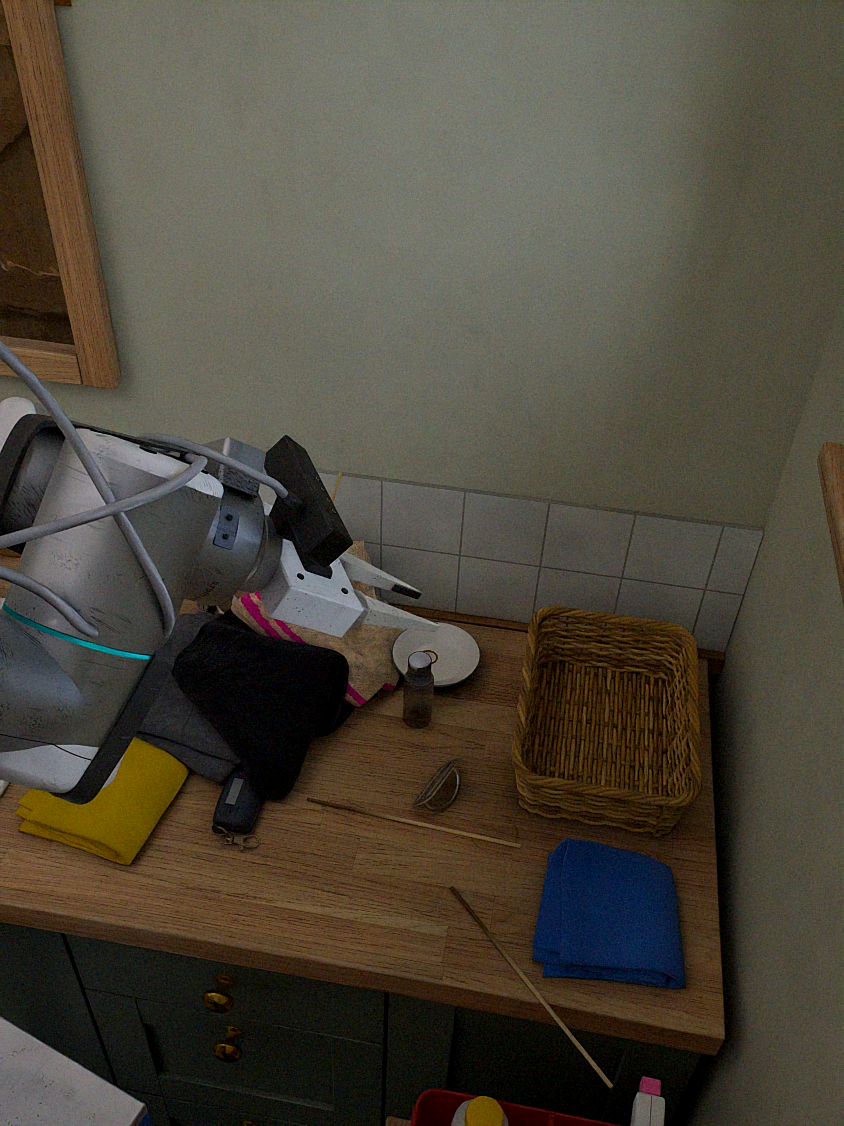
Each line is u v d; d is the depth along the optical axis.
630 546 1.253
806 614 0.980
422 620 0.911
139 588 0.621
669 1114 1.148
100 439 0.615
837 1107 0.728
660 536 1.236
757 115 0.930
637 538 1.243
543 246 1.040
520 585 1.324
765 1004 0.938
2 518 0.666
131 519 0.612
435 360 1.145
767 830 1.012
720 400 1.117
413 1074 1.197
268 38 0.959
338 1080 1.243
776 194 0.970
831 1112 0.739
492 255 1.055
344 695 1.212
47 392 0.573
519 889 1.077
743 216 0.988
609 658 1.294
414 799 1.155
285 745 1.151
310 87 0.980
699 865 1.106
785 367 1.079
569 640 1.288
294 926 1.039
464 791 1.165
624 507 1.229
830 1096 0.745
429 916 1.051
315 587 0.808
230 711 1.161
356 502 1.283
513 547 1.286
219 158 1.040
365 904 1.059
